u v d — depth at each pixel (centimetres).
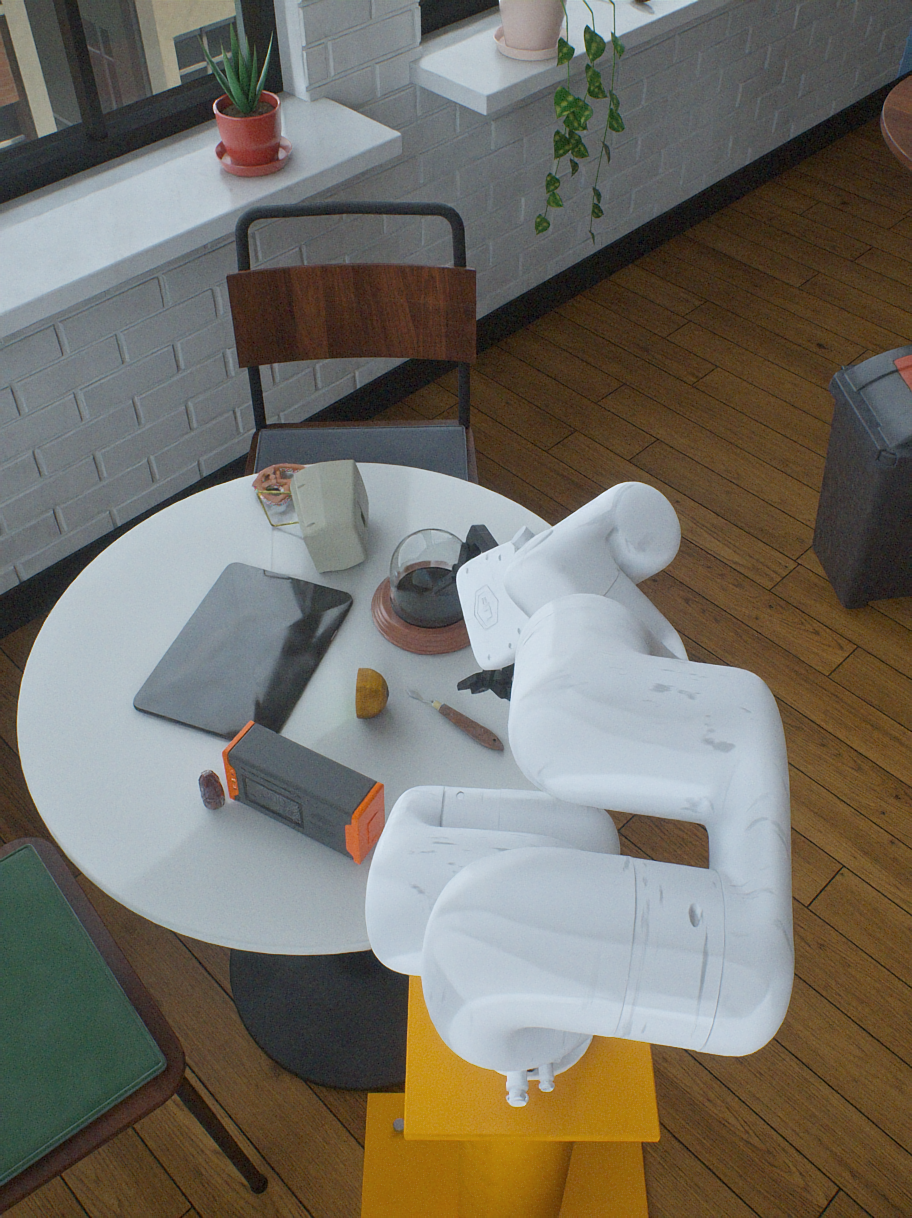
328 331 199.9
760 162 355.1
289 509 155.2
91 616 142.4
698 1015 52.7
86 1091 130.8
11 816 210.0
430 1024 105.4
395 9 227.2
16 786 214.4
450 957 53.6
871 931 193.8
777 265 332.4
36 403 216.0
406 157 251.2
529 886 54.0
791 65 341.4
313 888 117.3
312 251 245.0
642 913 53.4
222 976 189.2
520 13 230.3
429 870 72.3
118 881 117.9
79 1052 133.6
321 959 188.3
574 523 86.3
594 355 303.7
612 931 52.9
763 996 52.3
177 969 190.1
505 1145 114.4
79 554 241.4
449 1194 165.6
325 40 220.2
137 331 223.7
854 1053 180.1
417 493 157.2
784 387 294.0
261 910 115.7
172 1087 132.4
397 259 266.1
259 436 208.5
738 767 57.9
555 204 252.7
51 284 181.5
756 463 274.3
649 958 52.6
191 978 189.0
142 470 243.5
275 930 114.2
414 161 252.4
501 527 152.6
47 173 202.1
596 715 58.6
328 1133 172.6
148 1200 166.5
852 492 227.4
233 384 249.0
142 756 128.3
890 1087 176.6
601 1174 167.3
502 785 125.4
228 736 129.1
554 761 59.3
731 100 328.3
